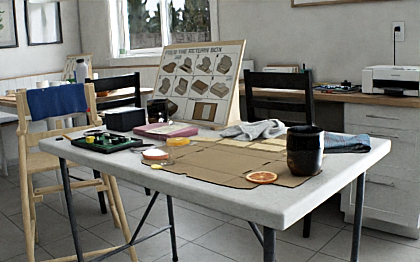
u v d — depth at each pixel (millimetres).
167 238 2117
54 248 2030
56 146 1249
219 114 1349
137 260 1789
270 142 1103
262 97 2806
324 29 2417
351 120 1929
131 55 4056
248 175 833
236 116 1417
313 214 2299
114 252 1588
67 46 4421
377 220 2012
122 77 2448
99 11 4139
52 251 1997
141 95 2815
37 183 3149
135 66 3828
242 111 2651
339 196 2538
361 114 1883
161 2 3573
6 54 3885
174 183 843
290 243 1979
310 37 2501
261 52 2802
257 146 1068
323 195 766
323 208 2372
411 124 1712
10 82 3944
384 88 1772
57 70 4372
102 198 2461
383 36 2158
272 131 1186
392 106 1760
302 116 2684
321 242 1957
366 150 977
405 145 1762
